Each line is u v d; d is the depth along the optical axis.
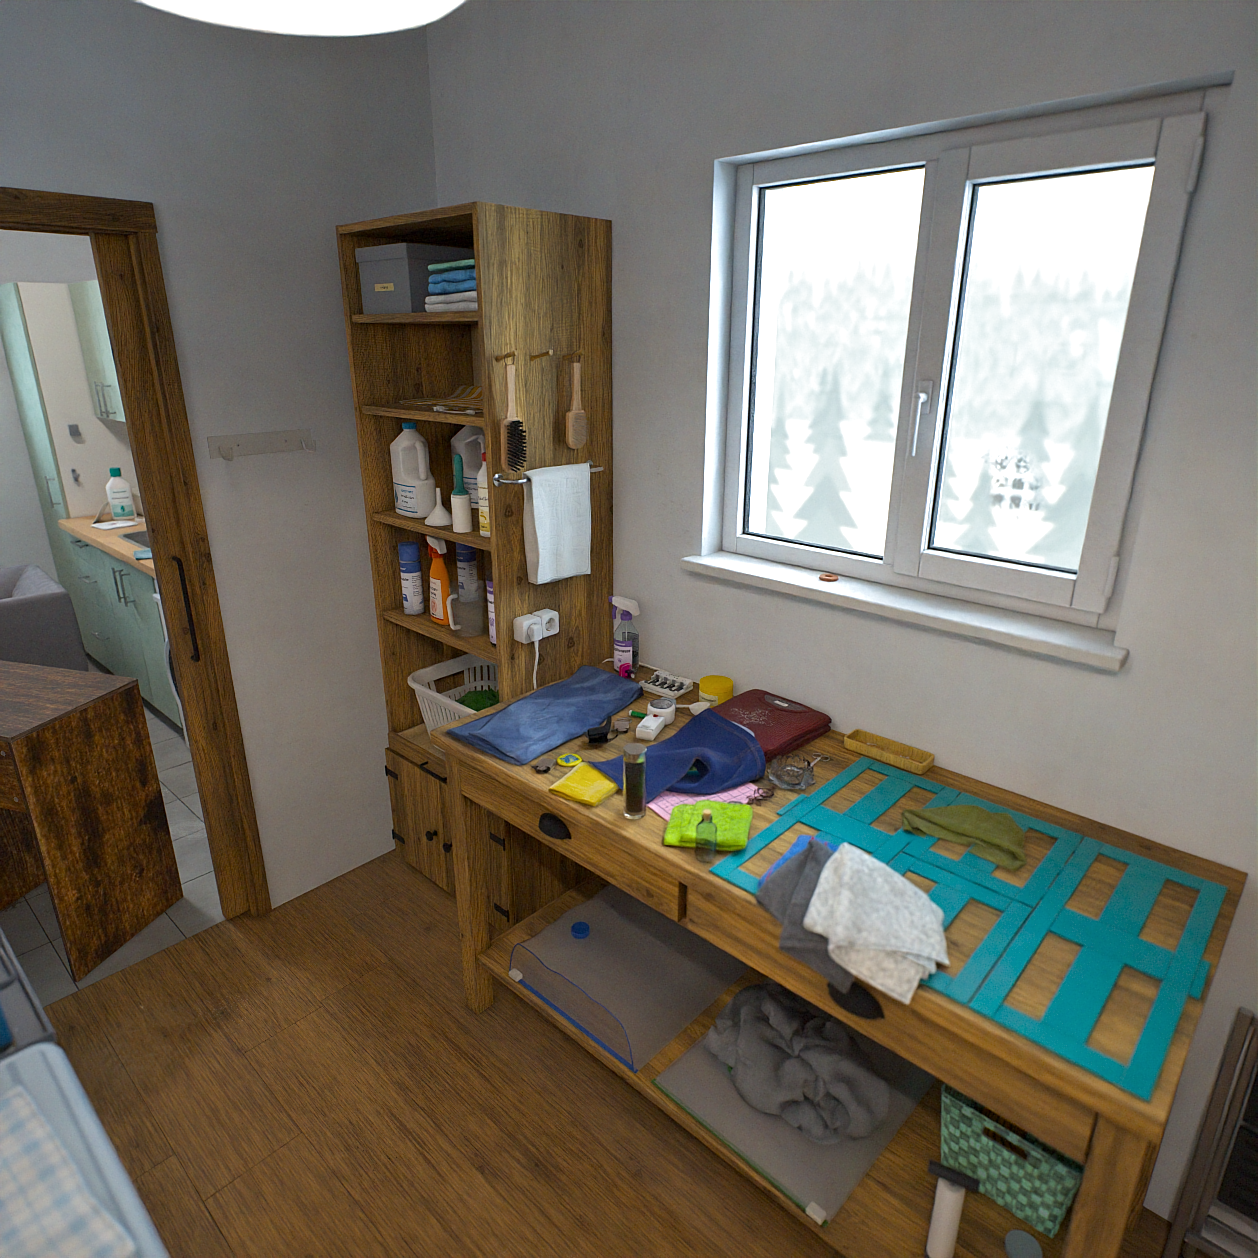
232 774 2.527
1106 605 1.628
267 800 2.638
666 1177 1.864
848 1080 1.709
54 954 2.537
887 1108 1.691
